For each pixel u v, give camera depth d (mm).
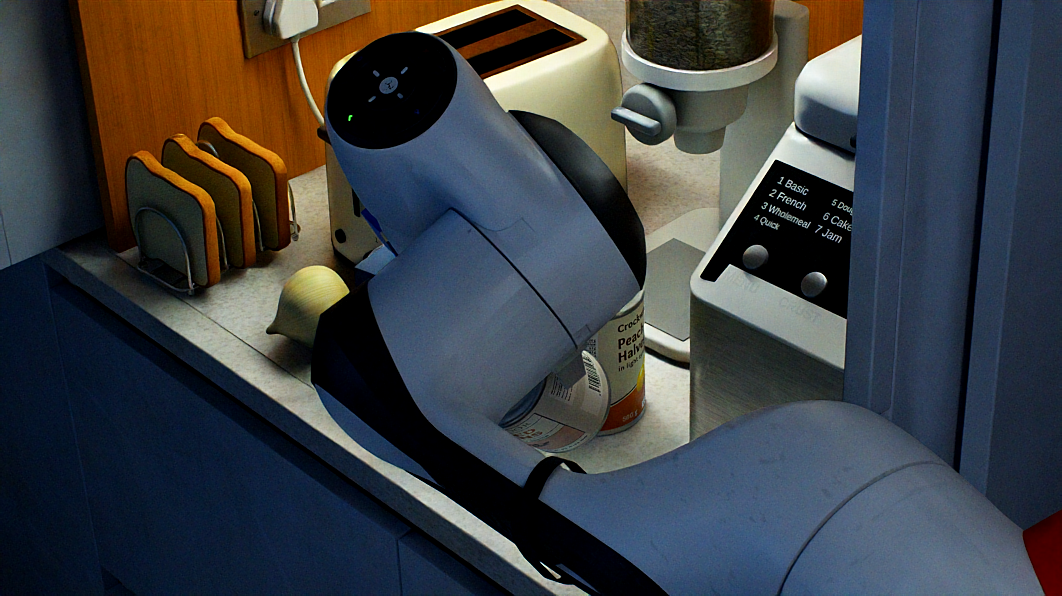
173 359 1940
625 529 921
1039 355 1148
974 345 1127
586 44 1891
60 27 1895
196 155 1901
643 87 1727
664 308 1834
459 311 1021
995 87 1047
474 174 1027
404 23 2114
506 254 1025
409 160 1028
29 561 2401
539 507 951
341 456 1717
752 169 1876
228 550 1970
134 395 1995
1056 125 1066
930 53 1013
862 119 1022
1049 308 1135
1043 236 1101
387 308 1028
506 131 1040
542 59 1868
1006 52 1033
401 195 1057
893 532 849
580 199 1032
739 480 894
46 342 2109
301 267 1948
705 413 1562
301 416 1747
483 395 1031
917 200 1055
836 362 1437
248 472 1871
